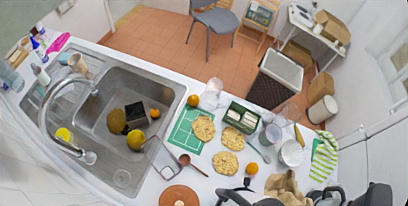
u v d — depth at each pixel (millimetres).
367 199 230
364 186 394
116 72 769
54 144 310
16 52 688
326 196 484
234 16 1826
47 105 263
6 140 249
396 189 231
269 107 1653
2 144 213
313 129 1725
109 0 2687
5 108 458
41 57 660
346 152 598
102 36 1985
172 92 723
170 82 719
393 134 334
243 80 1956
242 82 1939
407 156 234
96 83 677
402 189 205
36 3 117
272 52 1454
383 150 365
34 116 547
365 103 1073
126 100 836
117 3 2624
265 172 567
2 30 88
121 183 486
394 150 307
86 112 662
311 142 648
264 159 589
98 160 518
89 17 1591
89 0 1451
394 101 811
